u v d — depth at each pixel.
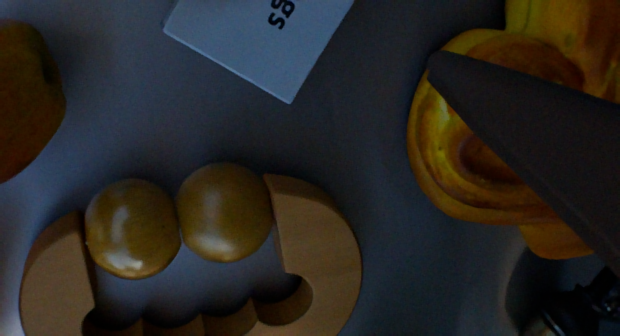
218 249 0.243
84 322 0.264
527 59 0.246
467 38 0.265
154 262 0.239
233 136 0.271
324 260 0.269
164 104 0.260
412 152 0.281
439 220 0.306
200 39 0.226
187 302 0.288
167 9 0.249
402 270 0.310
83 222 0.250
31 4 0.235
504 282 0.328
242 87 0.266
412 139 0.278
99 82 0.251
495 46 0.250
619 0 0.242
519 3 0.264
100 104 0.254
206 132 0.268
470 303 0.326
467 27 0.281
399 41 0.275
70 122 0.253
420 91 0.270
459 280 0.320
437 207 0.293
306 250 0.265
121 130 0.259
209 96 0.264
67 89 0.248
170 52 0.254
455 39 0.267
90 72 0.249
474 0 0.277
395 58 0.278
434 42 0.280
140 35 0.249
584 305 0.311
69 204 0.263
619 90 0.255
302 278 0.290
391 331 0.319
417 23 0.275
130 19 0.246
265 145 0.276
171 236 0.242
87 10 0.241
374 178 0.292
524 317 0.339
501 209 0.277
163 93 0.259
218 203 0.239
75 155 0.257
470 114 0.051
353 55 0.273
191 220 0.241
